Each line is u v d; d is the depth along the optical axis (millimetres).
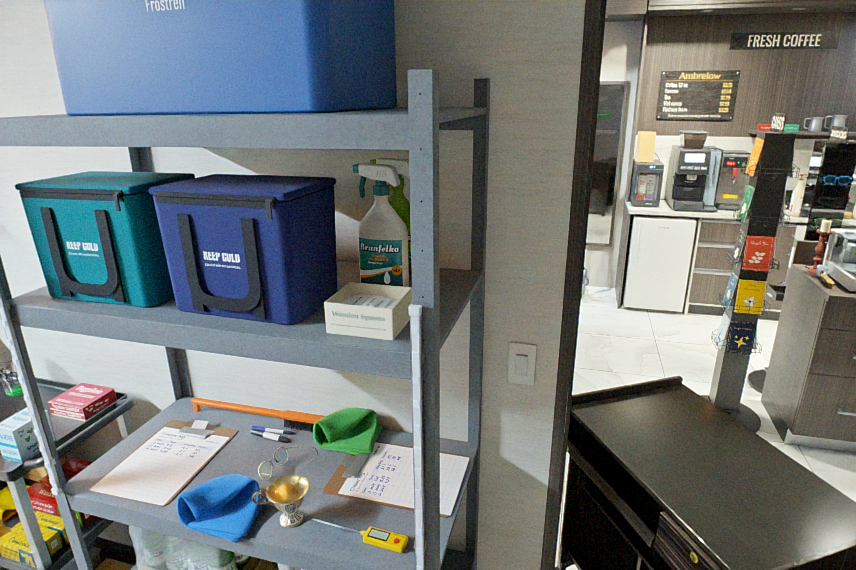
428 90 749
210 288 1035
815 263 2851
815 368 2679
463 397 1460
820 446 2856
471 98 1201
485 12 1136
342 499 1282
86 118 923
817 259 2830
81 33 959
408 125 775
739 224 4277
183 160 1457
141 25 921
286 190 943
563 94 1147
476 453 1459
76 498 1295
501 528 1571
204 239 999
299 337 963
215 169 1439
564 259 1263
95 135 930
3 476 1391
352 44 950
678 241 4422
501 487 1523
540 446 1445
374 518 1223
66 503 1308
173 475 1360
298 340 954
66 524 1339
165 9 900
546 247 1265
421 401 907
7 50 1499
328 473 1371
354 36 955
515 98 1176
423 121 765
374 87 1064
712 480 1471
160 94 955
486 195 1247
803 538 1267
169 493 1297
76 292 1124
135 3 911
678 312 4696
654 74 4590
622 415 1780
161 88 951
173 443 1487
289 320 1006
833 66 4218
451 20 1159
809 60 4250
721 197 4480
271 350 977
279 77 885
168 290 1138
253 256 969
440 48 1184
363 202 1354
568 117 1159
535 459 1462
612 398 1881
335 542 1156
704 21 4363
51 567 1518
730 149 4611
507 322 1354
